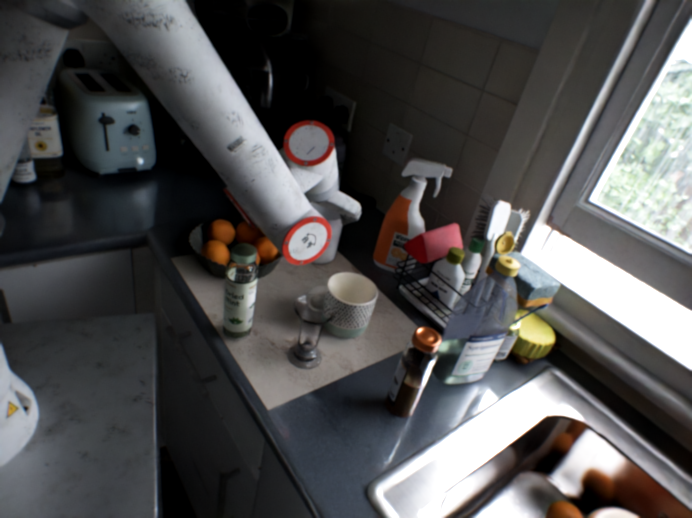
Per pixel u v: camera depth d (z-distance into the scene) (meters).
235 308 0.732
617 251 0.866
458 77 1.015
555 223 0.952
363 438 0.673
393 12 1.125
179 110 0.456
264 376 0.727
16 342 0.664
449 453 0.680
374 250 1.118
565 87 0.843
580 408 0.816
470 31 0.969
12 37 0.443
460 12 0.987
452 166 1.077
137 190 1.115
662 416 0.820
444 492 0.627
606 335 0.875
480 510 0.785
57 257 0.898
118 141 1.088
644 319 0.886
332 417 0.692
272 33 1.131
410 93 1.135
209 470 1.033
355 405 0.720
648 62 0.767
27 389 0.572
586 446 0.800
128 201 1.066
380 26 1.169
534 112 0.881
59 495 0.510
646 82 0.781
